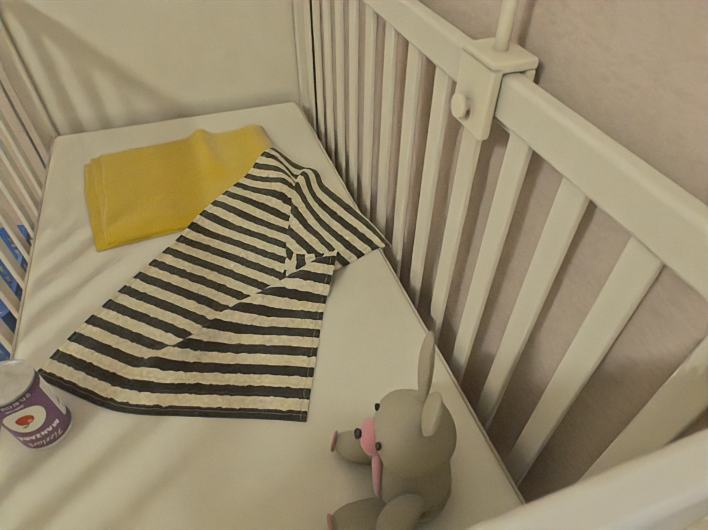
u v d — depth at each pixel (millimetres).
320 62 1214
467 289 820
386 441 479
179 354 739
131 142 1221
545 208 572
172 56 1244
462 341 771
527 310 572
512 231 650
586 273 531
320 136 1379
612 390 535
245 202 1021
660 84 395
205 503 606
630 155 390
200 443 661
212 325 770
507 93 500
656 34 388
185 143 1189
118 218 980
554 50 499
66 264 905
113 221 972
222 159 1133
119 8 1134
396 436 473
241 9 1225
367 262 922
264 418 685
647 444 437
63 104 1231
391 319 823
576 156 428
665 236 360
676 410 396
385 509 522
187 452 652
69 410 685
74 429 673
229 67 1312
